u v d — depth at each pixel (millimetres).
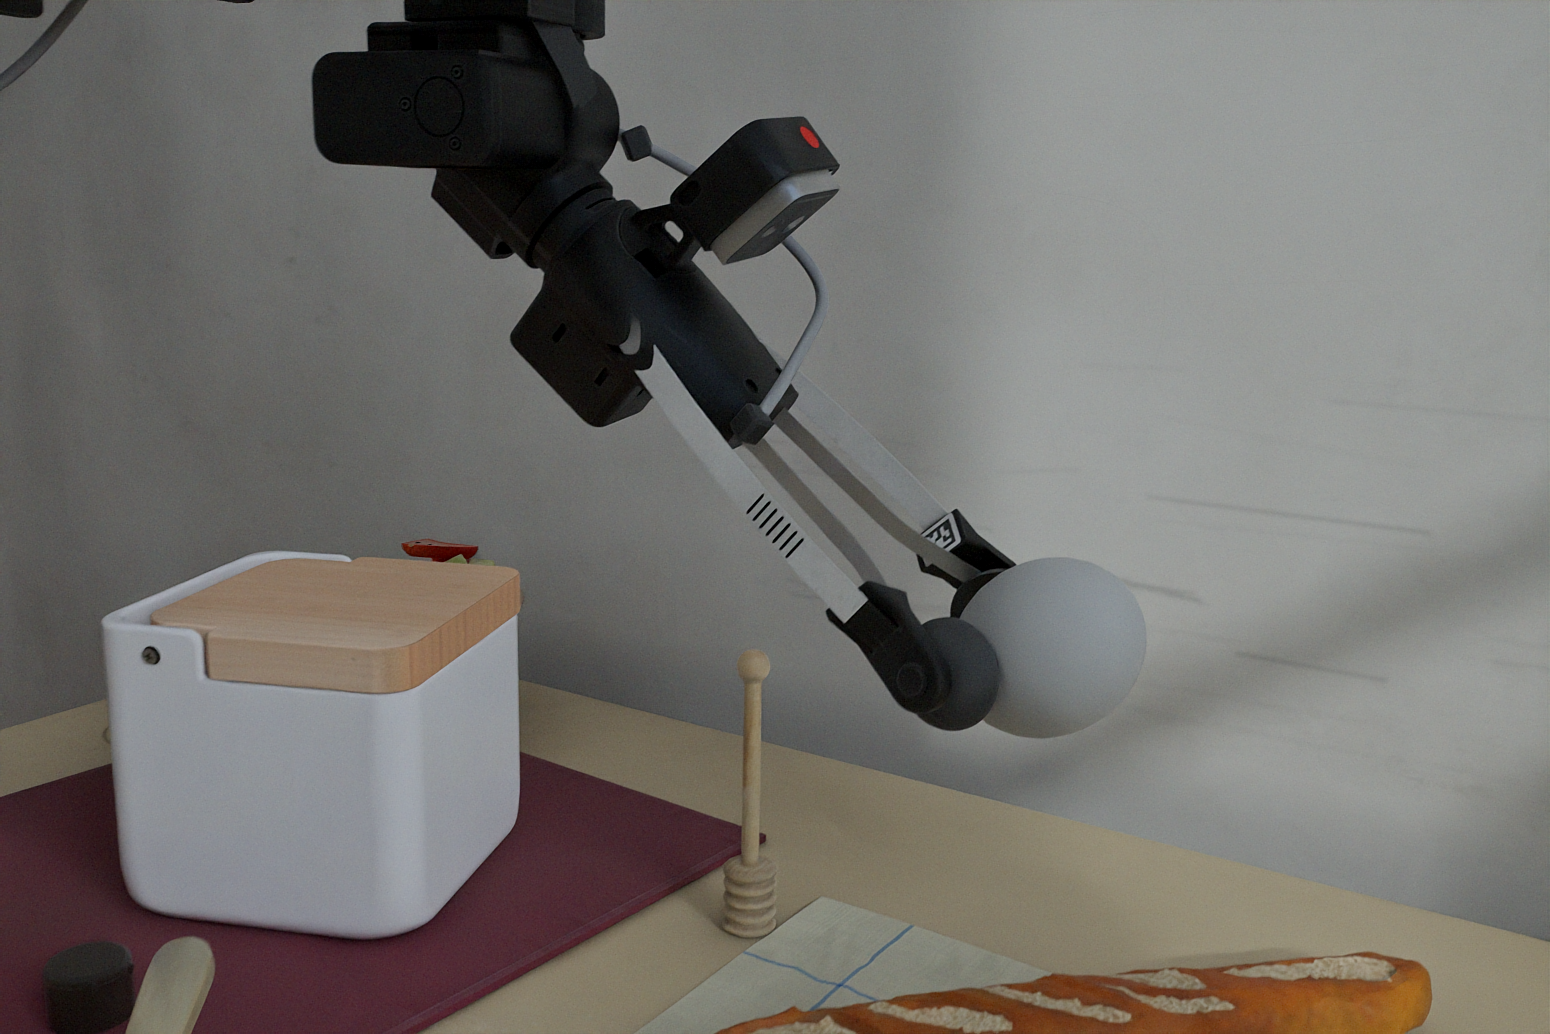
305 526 984
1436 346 586
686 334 533
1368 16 580
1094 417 669
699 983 517
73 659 1166
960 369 702
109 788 665
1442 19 566
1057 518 688
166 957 412
